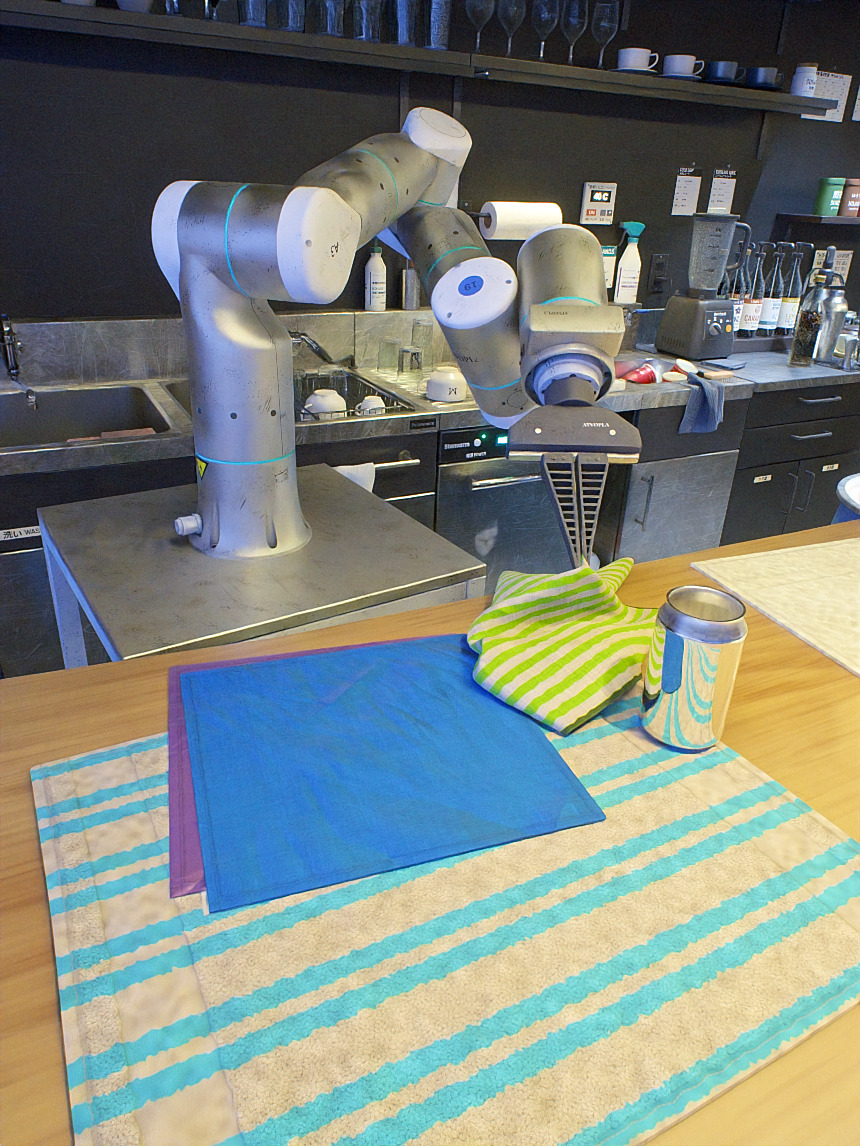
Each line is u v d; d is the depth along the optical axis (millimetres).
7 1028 407
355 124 2136
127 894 480
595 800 570
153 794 557
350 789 565
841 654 768
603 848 529
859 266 3228
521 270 905
